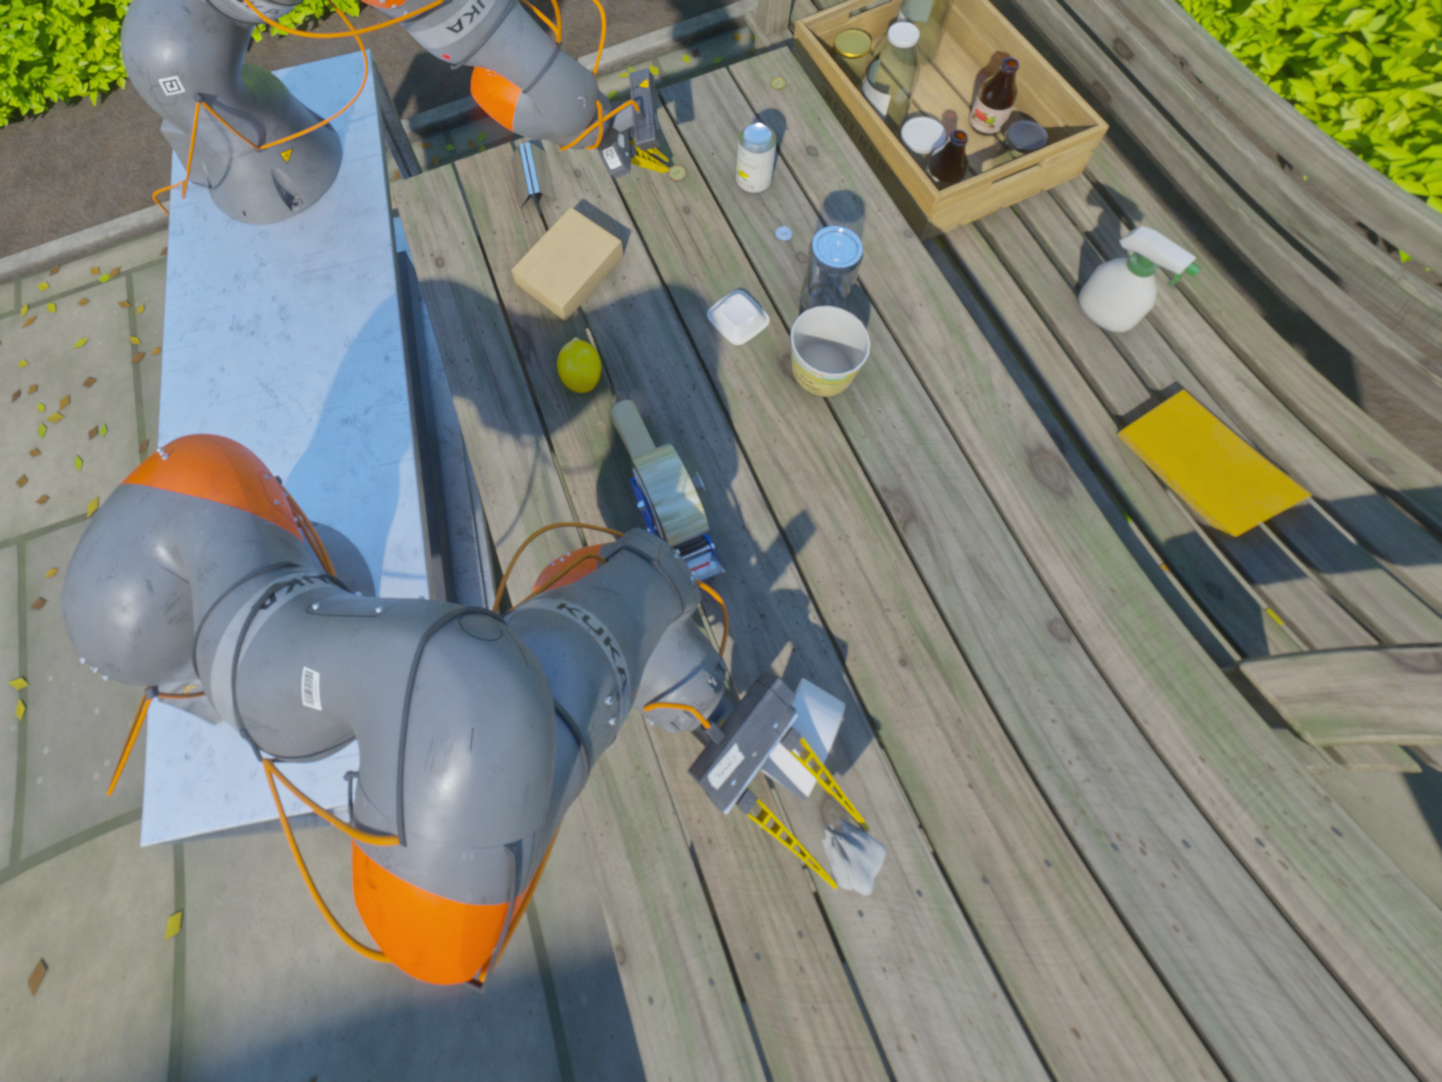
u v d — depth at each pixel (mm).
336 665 717
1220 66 1421
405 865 630
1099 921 1011
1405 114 1881
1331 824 1038
